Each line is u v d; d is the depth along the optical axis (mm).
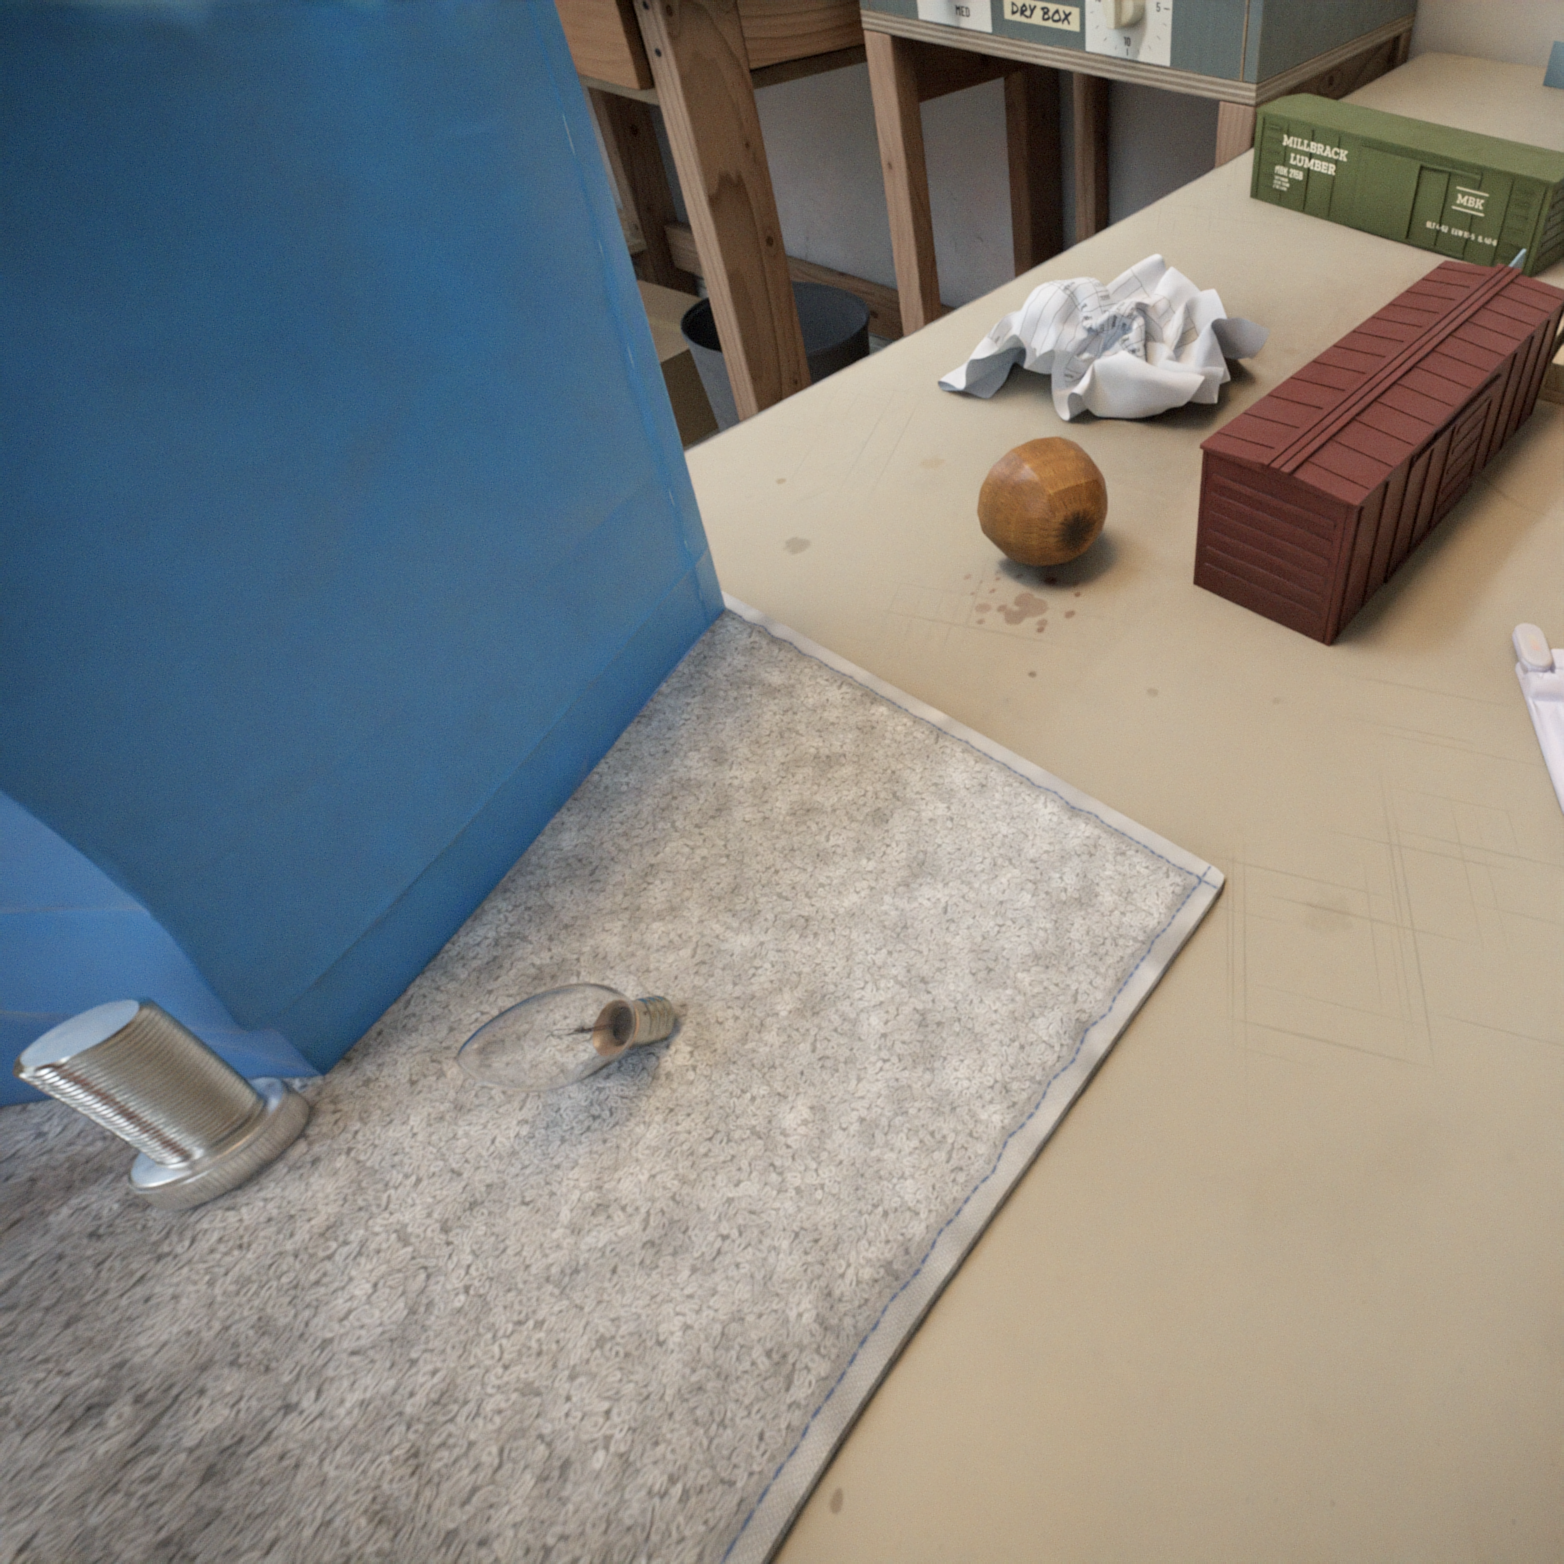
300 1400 229
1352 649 415
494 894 309
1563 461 537
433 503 268
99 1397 235
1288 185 817
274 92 221
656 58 1037
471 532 282
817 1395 222
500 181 268
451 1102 265
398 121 241
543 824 326
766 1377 224
